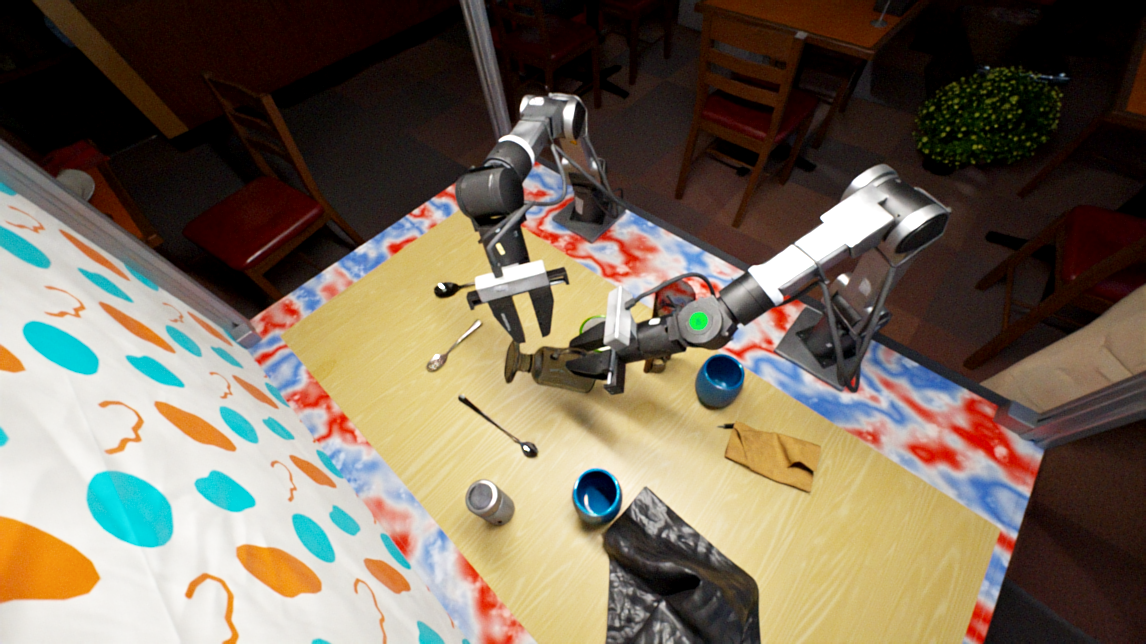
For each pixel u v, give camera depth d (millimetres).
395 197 2325
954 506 660
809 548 641
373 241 1080
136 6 2250
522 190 536
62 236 589
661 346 556
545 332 626
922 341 1636
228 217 1601
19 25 3170
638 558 593
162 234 2275
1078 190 2031
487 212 518
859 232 457
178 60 2474
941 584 606
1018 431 710
